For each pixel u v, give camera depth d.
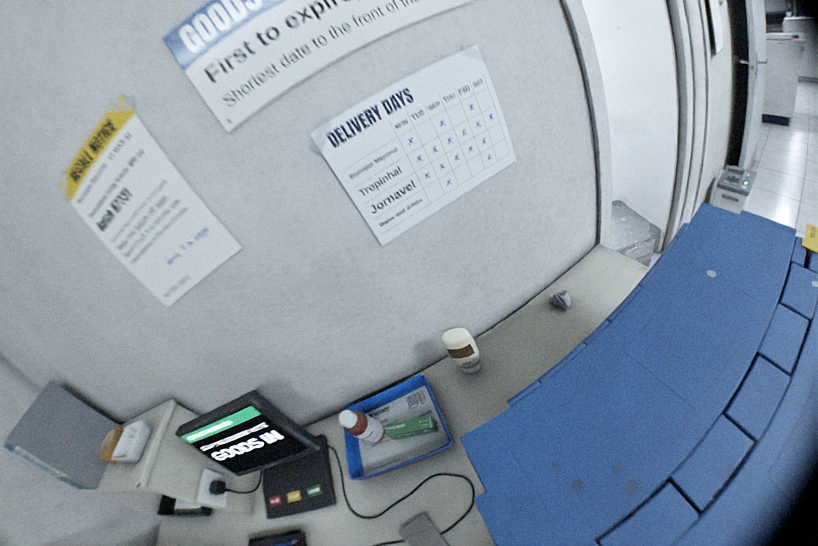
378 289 0.425
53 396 0.306
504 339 0.498
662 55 0.471
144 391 0.431
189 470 0.360
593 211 0.472
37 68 0.135
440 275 0.442
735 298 0.105
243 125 0.270
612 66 0.723
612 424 0.135
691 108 0.486
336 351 0.475
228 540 0.340
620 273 0.421
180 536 0.360
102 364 0.373
